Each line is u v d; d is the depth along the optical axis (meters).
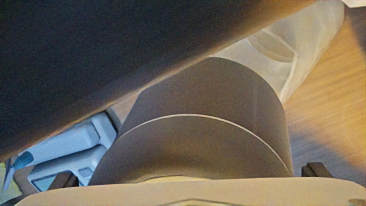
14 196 0.990
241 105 0.277
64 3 0.087
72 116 0.095
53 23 0.089
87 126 0.810
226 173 0.231
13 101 0.099
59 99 0.094
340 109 0.555
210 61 0.318
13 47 0.094
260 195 0.181
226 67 0.313
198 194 0.183
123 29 0.084
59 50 0.090
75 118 0.095
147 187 0.192
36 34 0.091
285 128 0.307
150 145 0.239
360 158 0.564
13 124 0.101
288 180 0.194
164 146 0.236
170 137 0.239
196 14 0.078
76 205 0.180
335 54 0.537
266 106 0.295
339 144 0.568
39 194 0.193
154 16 0.081
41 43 0.091
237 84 0.297
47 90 0.094
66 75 0.092
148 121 0.259
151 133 0.245
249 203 0.174
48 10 0.088
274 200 0.176
